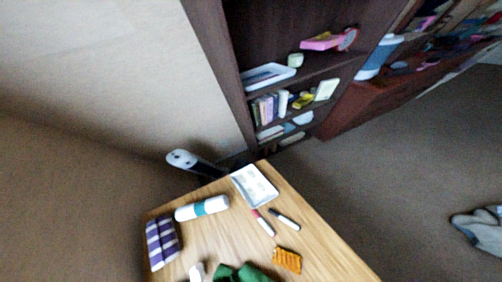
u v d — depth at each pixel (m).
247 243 0.429
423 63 0.806
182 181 1.085
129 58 0.438
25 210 0.326
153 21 0.391
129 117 0.610
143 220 0.535
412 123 1.434
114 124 0.607
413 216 0.912
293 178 1.236
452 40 0.919
